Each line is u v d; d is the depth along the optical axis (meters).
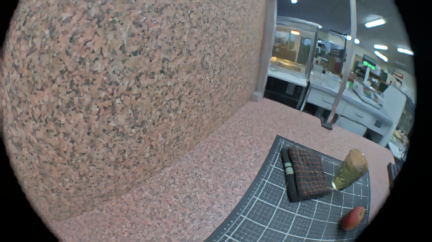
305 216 0.122
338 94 0.331
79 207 0.083
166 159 0.252
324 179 0.184
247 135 0.373
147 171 0.215
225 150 0.320
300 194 0.161
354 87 0.835
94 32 0.093
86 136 0.111
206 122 0.333
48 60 0.056
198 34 0.214
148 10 0.132
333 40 5.032
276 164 0.267
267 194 0.196
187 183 0.228
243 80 0.441
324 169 0.216
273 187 0.209
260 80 0.568
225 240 0.115
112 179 0.151
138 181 0.201
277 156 0.290
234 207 0.178
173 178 0.235
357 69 2.780
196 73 0.244
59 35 0.059
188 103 0.254
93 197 0.115
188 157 0.293
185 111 0.254
